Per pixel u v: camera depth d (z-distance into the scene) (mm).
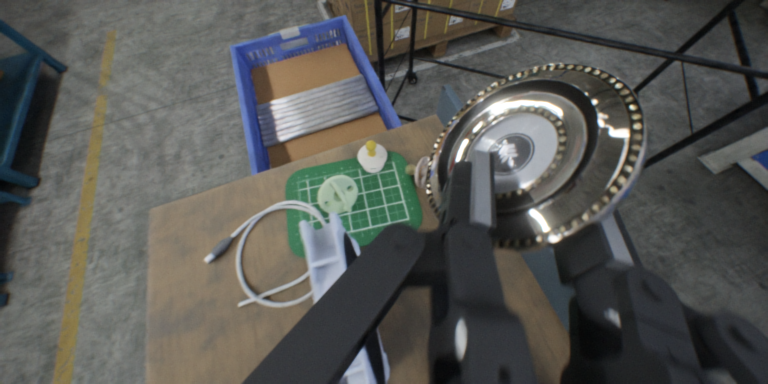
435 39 1761
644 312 60
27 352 1146
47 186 1516
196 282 314
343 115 783
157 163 1559
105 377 1096
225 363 277
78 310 1215
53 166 1576
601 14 2016
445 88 356
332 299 56
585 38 744
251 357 278
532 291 296
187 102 1766
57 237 1376
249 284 311
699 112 1581
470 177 92
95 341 1156
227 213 351
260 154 692
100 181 1518
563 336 276
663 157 983
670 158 1452
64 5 2341
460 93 1714
